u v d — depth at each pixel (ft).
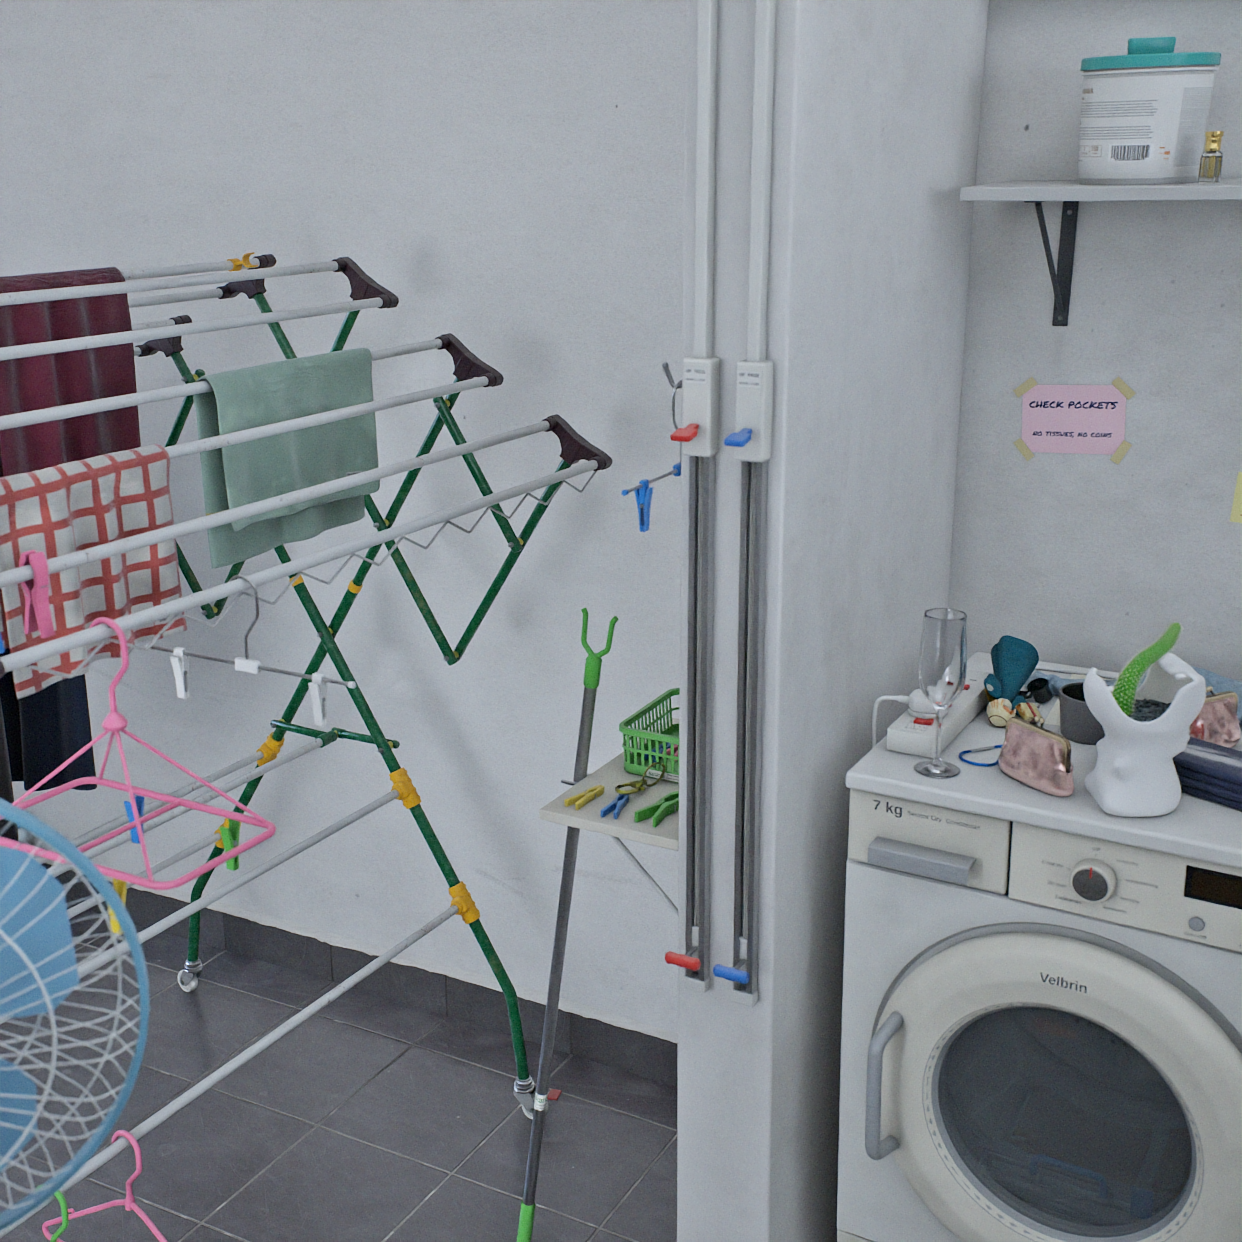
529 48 8.993
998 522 8.350
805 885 7.196
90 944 12.171
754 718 6.631
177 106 10.303
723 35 6.033
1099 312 7.851
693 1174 7.461
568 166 9.054
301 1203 9.262
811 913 7.314
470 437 9.844
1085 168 7.180
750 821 6.766
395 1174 9.487
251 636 11.166
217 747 11.600
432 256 9.649
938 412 7.976
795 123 5.987
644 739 7.995
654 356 9.084
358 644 10.709
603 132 8.897
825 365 6.576
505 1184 9.385
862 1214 7.475
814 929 7.377
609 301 9.138
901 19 6.774
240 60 9.975
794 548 6.551
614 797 7.523
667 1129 9.864
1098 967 6.462
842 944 7.758
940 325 7.811
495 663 10.188
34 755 9.305
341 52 9.603
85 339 7.279
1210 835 6.283
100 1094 10.325
